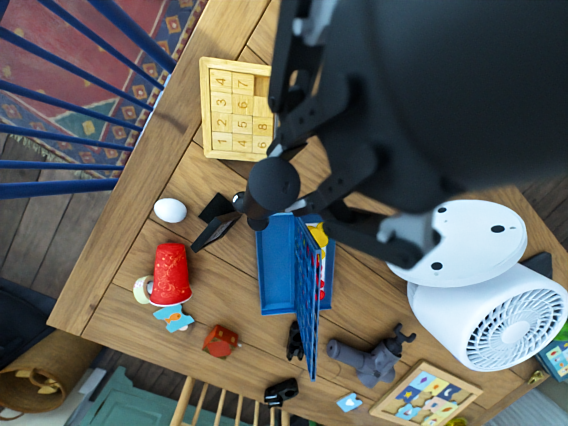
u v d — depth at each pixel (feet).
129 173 1.265
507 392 2.560
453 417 2.614
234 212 1.292
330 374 2.085
